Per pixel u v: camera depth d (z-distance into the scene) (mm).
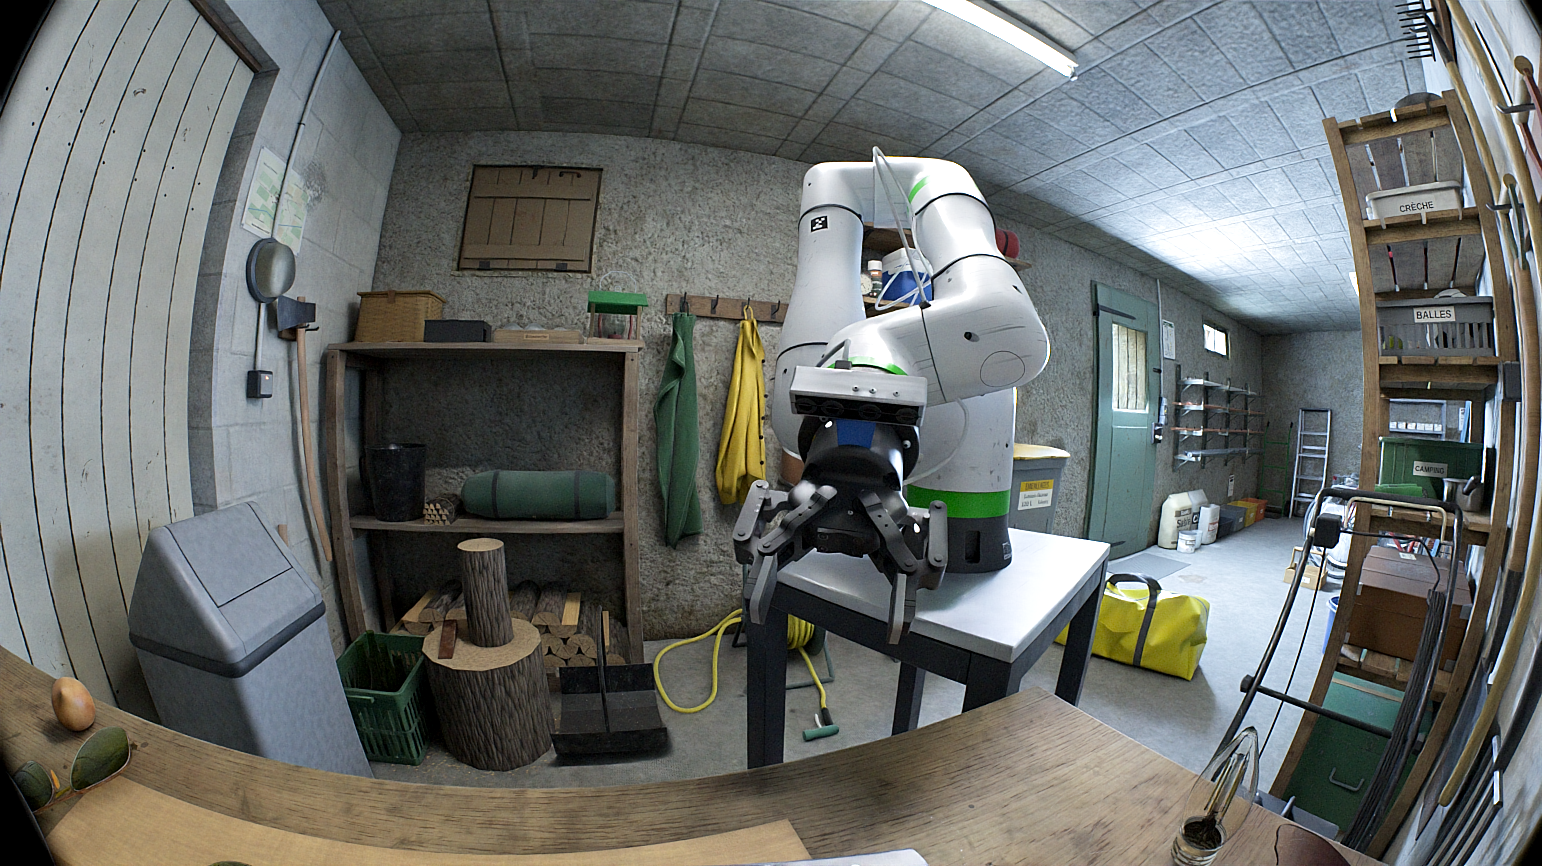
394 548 1651
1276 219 1775
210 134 518
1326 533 647
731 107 1719
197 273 612
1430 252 506
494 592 1197
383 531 1579
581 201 1863
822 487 331
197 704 374
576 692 1479
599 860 167
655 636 2066
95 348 308
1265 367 4430
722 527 2158
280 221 870
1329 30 541
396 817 157
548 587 1792
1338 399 3463
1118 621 1725
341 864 108
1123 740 251
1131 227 2450
